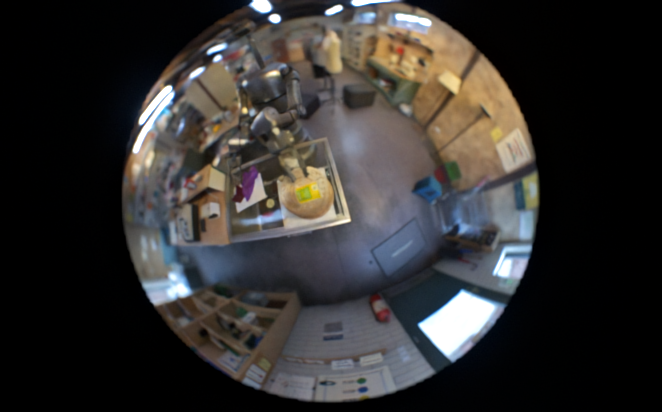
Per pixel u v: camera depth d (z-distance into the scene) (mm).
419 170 1697
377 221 1560
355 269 1427
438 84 894
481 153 728
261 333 486
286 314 871
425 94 1347
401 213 1564
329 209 693
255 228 1121
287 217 707
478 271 448
